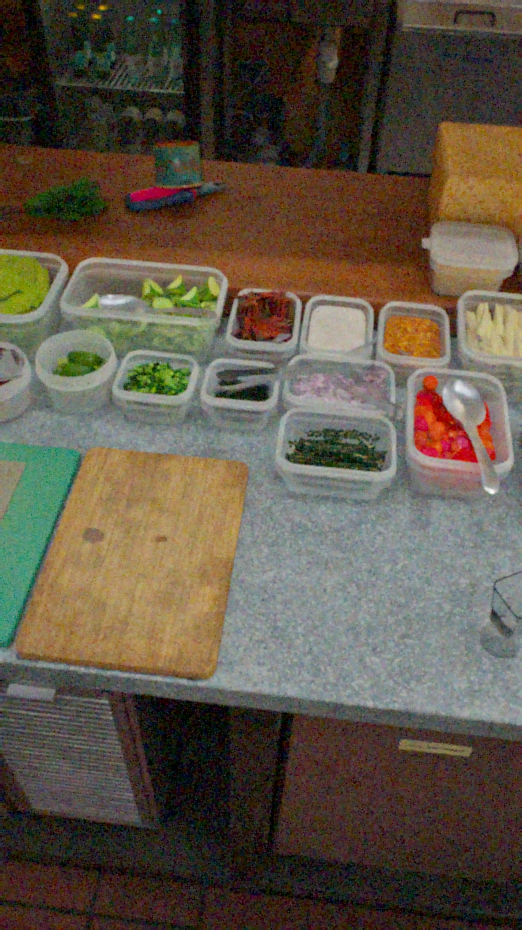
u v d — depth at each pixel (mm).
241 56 3048
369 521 898
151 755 1138
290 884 1368
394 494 928
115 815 1292
